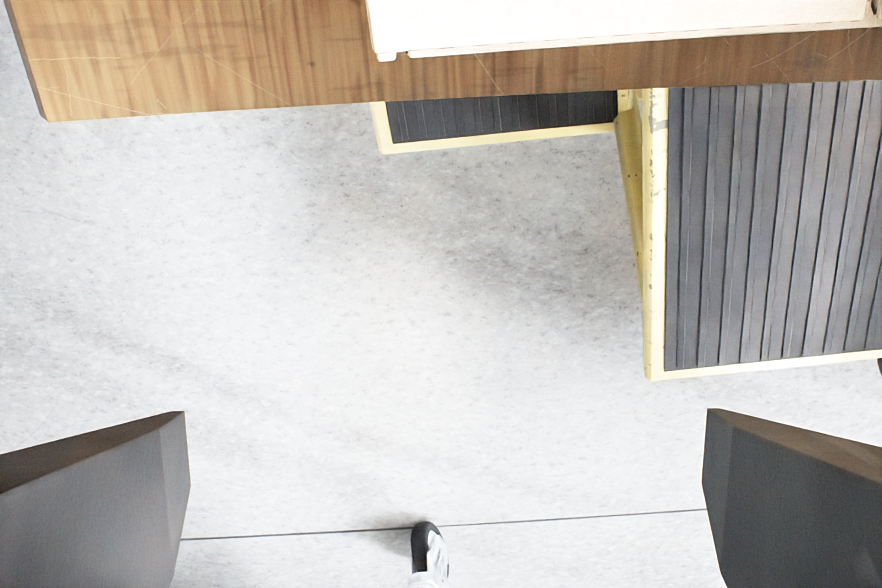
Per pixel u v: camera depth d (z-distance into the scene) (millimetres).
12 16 394
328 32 407
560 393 1875
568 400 1888
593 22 265
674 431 1963
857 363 1870
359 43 411
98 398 1817
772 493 150
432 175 1545
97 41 402
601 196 1589
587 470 2025
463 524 2117
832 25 275
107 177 1511
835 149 834
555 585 2287
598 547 2200
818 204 873
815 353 993
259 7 398
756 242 894
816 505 138
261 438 1910
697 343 974
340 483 2009
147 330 1716
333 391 1838
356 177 1539
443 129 1129
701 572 2289
